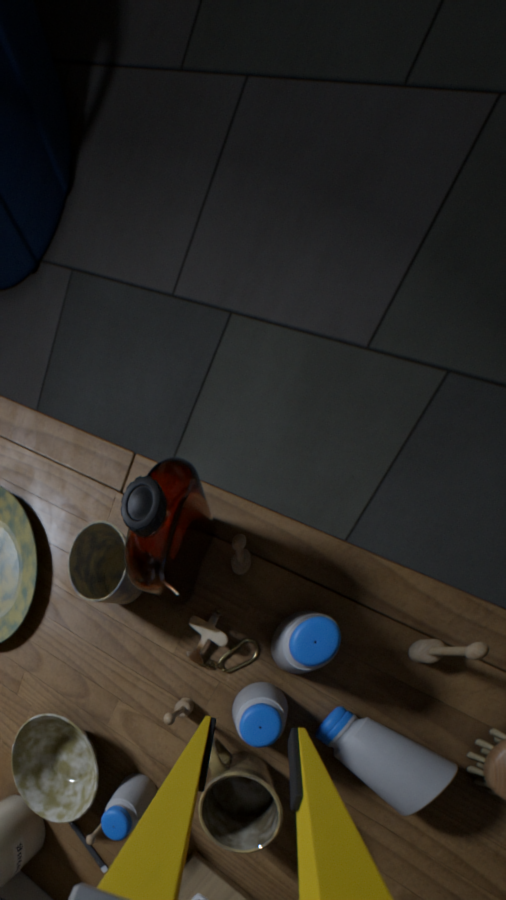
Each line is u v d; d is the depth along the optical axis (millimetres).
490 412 877
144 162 1073
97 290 1200
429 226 859
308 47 884
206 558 432
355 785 413
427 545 975
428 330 894
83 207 1167
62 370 1304
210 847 507
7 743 636
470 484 917
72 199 1177
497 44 766
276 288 1002
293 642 321
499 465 888
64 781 585
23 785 563
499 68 771
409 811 349
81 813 514
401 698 378
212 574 433
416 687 371
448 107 811
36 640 564
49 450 491
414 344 909
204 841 510
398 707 381
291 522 388
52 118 1042
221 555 425
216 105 978
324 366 992
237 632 434
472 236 834
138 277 1141
